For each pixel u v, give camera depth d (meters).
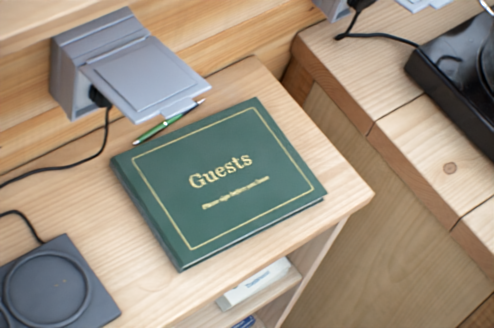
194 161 1.285
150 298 1.186
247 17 1.344
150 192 1.243
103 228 1.224
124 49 1.058
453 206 1.369
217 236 1.230
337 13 1.394
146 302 1.182
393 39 1.512
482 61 1.438
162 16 1.190
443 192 1.379
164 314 1.178
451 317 1.517
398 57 1.504
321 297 1.842
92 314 1.141
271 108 1.392
